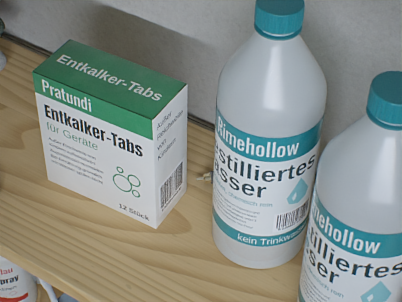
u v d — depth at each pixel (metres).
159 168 0.719
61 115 0.731
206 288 0.718
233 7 0.773
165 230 0.763
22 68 0.923
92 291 0.713
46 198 0.787
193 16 0.808
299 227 0.711
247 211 0.681
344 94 0.762
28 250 0.743
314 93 0.617
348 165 0.550
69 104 0.715
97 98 0.692
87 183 0.774
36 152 0.831
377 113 0.526
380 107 0.522
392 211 0.546
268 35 0.594
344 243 0.575
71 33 0.924
